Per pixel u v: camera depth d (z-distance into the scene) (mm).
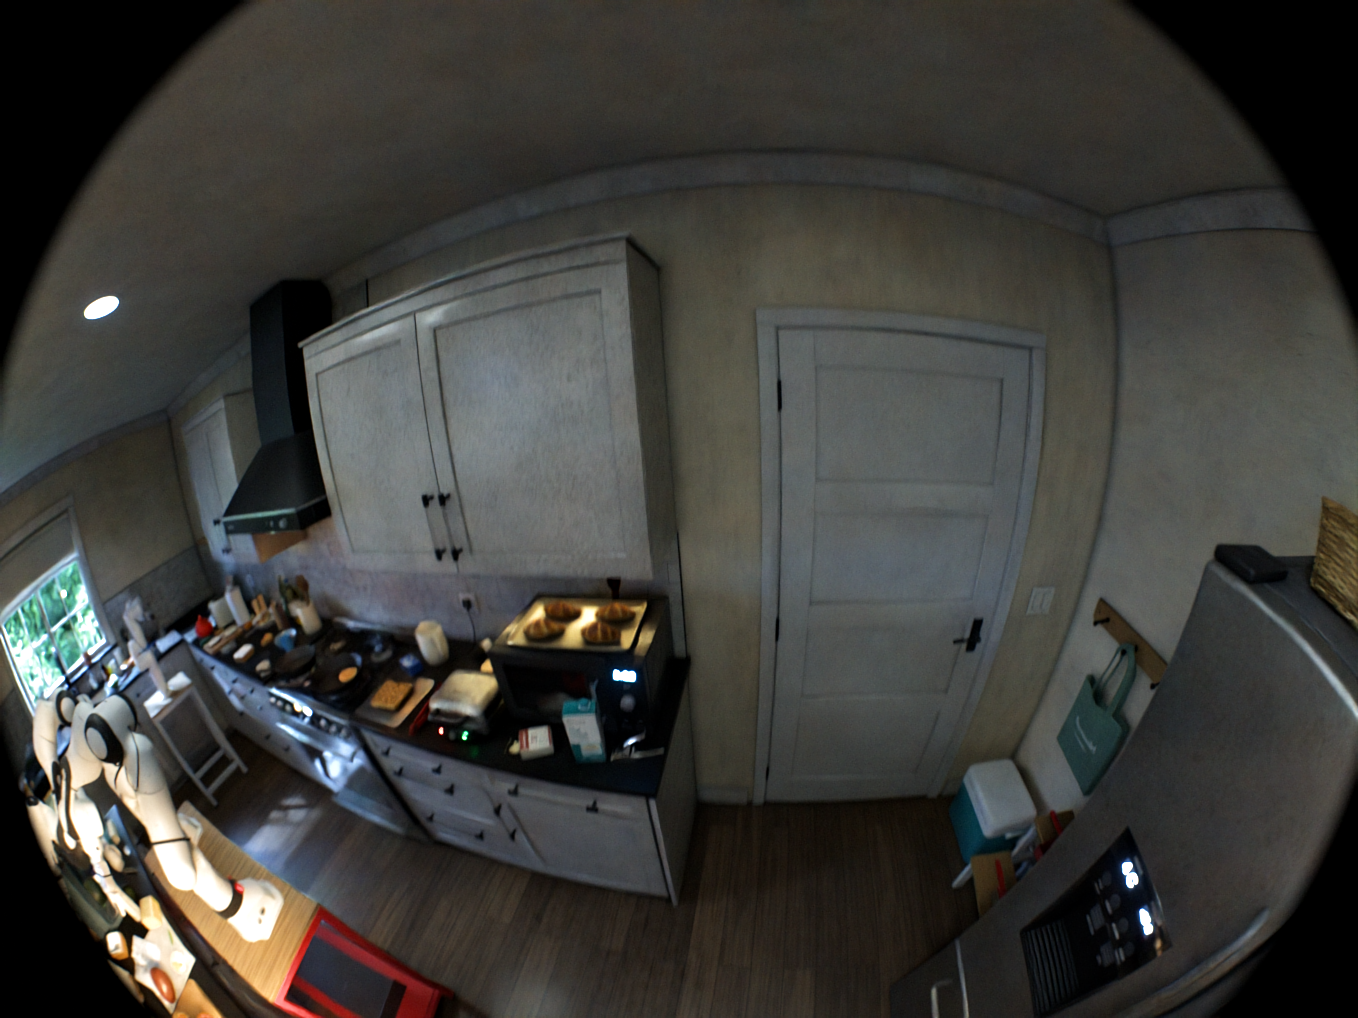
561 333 933
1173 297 569
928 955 1043
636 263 916
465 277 891
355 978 736
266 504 1143
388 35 202
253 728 1815
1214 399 521
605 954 1234
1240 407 421
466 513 1161
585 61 449
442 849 1641
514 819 1325
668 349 1234
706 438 1325
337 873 1342
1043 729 1440
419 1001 794
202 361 1288
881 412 1221
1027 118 418
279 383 1148
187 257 438
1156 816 266
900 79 452
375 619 1889
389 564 1282
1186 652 292
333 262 1068
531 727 1314
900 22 271
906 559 1387
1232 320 355
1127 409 944
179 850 306
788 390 1231
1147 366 792
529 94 527
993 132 537
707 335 1201
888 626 1479
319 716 1329
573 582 1591
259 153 302
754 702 1695
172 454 1819
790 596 1491
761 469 1336
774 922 1344
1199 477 639
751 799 1954
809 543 1407
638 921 1386
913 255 997
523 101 548
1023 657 1438
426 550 1237
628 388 959
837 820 1790
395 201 828
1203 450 607
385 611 1849
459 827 1484
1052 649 1402
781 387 1231
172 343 837
